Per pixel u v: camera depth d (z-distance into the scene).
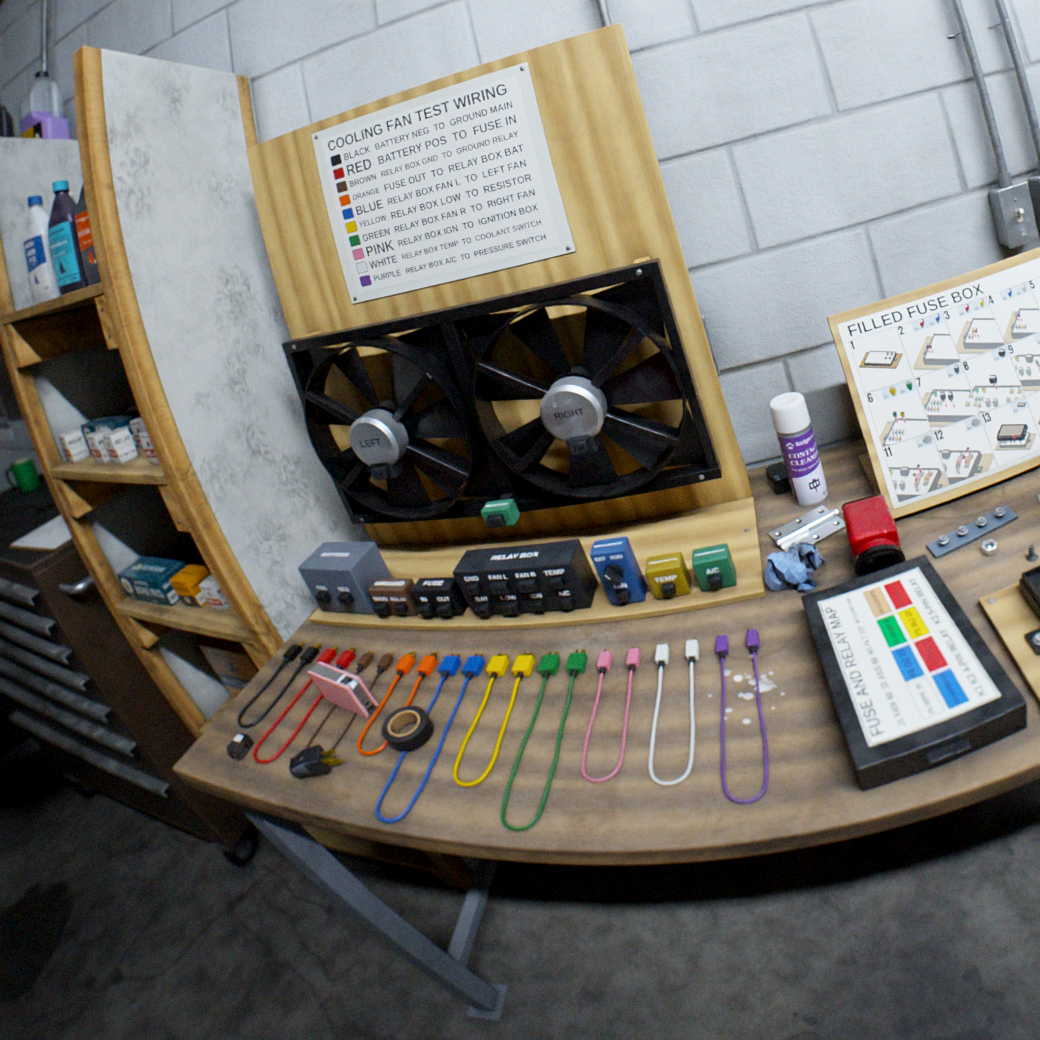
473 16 0.995
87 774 0.475
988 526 0.611
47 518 0.696
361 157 0.856
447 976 0.305
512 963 0.399
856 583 0.546
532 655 0.554
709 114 0.989
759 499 0.851
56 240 0.648
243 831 0.525
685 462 0.804
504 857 0.273
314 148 0.858
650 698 0.469
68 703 0.452
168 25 1.004
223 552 0.585
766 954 0.415
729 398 0.984
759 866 0.617
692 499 0.848
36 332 0.631
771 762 0.357
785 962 0.394
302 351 0.811
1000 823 0.575
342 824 0.275
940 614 0.457
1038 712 0.323
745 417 0.984
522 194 0.853
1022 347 0.789
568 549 0.668
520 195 0.853
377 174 0.856
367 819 0.284
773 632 0.544
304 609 0.679
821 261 0.985
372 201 0.855
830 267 0.985
